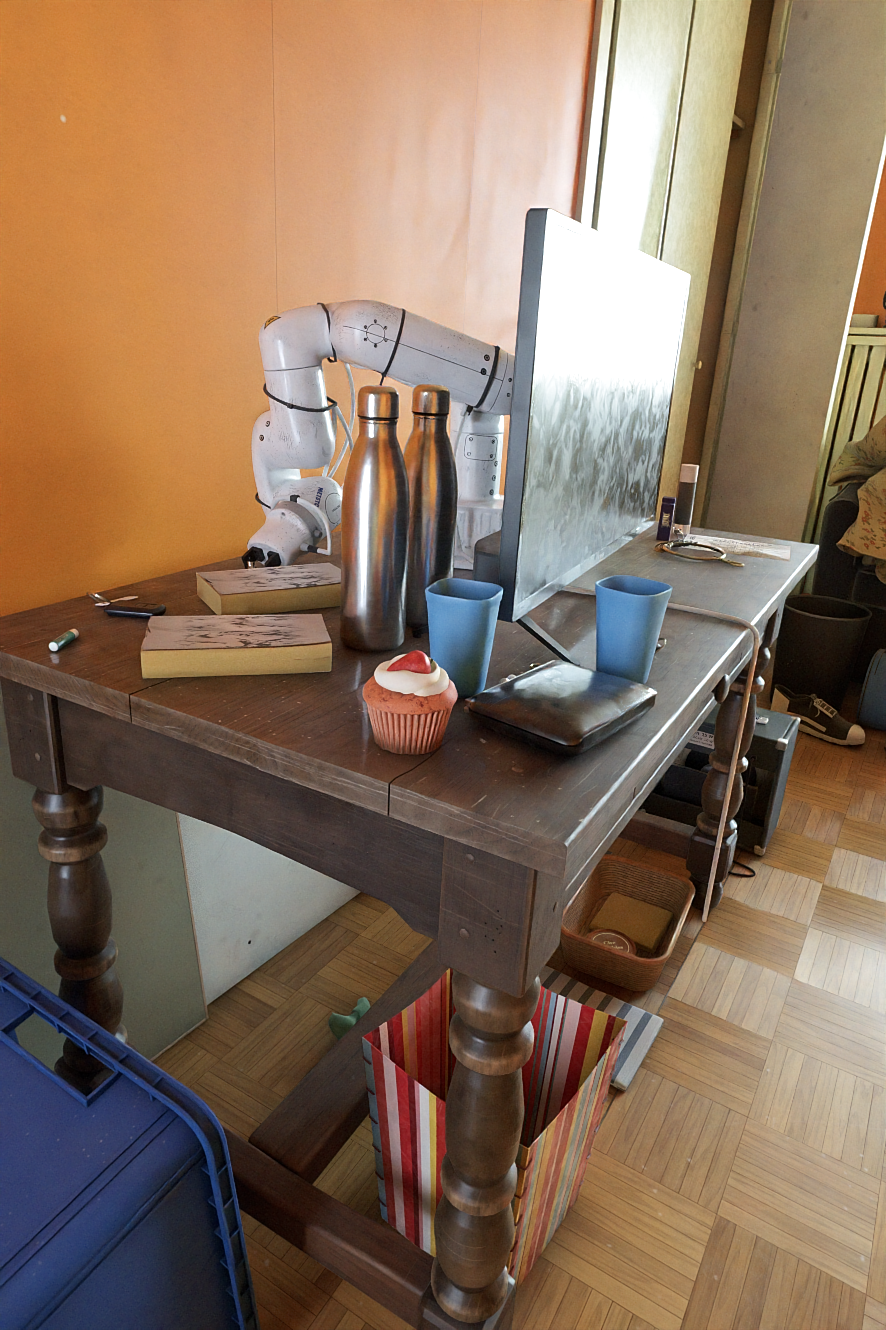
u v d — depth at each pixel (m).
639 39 2.014
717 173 2.593
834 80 2.693
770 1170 1.207
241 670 0.811
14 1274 0.668
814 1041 1.439
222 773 0.794
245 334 1.296
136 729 0.840
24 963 1.125
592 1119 1.067
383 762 0.663
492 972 0.678
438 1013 1.130
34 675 0.823
